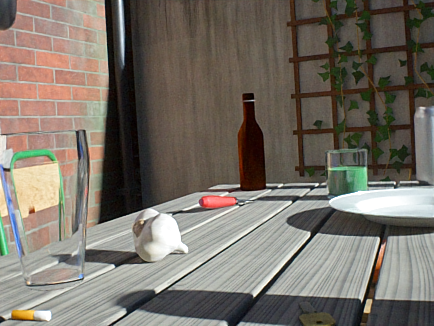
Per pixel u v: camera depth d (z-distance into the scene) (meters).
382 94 2.201
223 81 2.545
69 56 2.376
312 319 0.352
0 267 0.558
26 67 2.128
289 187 1.163
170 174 2.724
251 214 0.826
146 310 0.398
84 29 2.478
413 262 0.481
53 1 2.283
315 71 2.330
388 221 0.651
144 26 2.735
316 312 0.369
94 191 2.513
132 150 2.821
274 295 0.416
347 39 2.252
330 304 0.385
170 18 2.658
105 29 2.630
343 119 2.287
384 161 2.217
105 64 2.624
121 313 0.399
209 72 2.577
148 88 2.750
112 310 0.401
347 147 2.288
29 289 0.468
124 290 0.453
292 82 2.384
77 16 2.432
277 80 2.416
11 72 2.052
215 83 2.566
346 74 2.245
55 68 2.289
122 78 2.625
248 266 0.511
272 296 0.414
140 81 2.770
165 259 0.561
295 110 2.387
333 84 2.271
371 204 0.774
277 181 2.452
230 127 2.545
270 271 0.488
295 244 0.594
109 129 2.639
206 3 2.557
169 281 0.479
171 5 2.650
